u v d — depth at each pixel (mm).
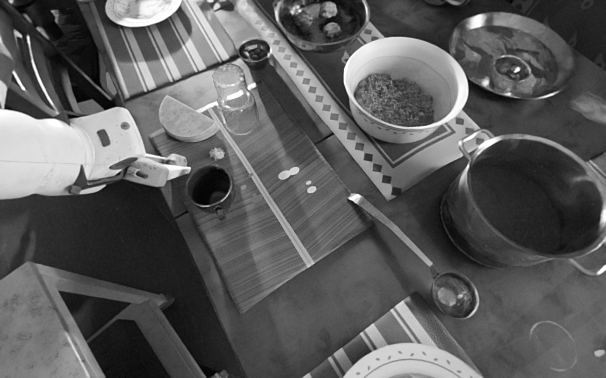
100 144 365
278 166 627
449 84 631
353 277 531
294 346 486
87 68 1147
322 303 513
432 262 540
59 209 1415
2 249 1337
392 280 528
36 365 532
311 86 717
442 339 486
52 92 758
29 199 1439
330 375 467
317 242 556
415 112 656
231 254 549
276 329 497
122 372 854
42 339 549
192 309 1220
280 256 547
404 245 553
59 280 667
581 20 821
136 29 811
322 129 666
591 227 453
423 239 558
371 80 686
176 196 602
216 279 533
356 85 684
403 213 580
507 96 687
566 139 645
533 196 545
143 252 1322
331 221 573
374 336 489
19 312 569
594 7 787
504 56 695
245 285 526
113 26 818
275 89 716
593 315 499
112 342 886
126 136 370
